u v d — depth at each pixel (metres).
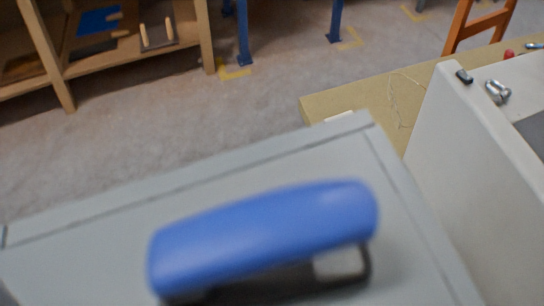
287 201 0.182
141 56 1.719
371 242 0.234
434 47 2.172
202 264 0.171
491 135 0.375
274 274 0.211
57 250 0.223
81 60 1.686
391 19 2.354
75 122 1.710
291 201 0.182
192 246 0.176
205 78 1.930
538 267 0.336
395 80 0.743
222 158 0.278
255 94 1.860
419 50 2.144
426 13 2.426
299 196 0.184
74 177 1.505
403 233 0.239
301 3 2.446
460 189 0.443
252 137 1.674
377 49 2.134
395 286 0.216
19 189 1.454
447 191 0.470
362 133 0.295
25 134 1.654
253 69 1.987
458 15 1.041
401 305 0.209
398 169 0.272
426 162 0.505
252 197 0.189
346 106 0.690
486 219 0.405
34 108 1.768
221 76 1.943
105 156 1.582
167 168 1.550
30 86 1.567
